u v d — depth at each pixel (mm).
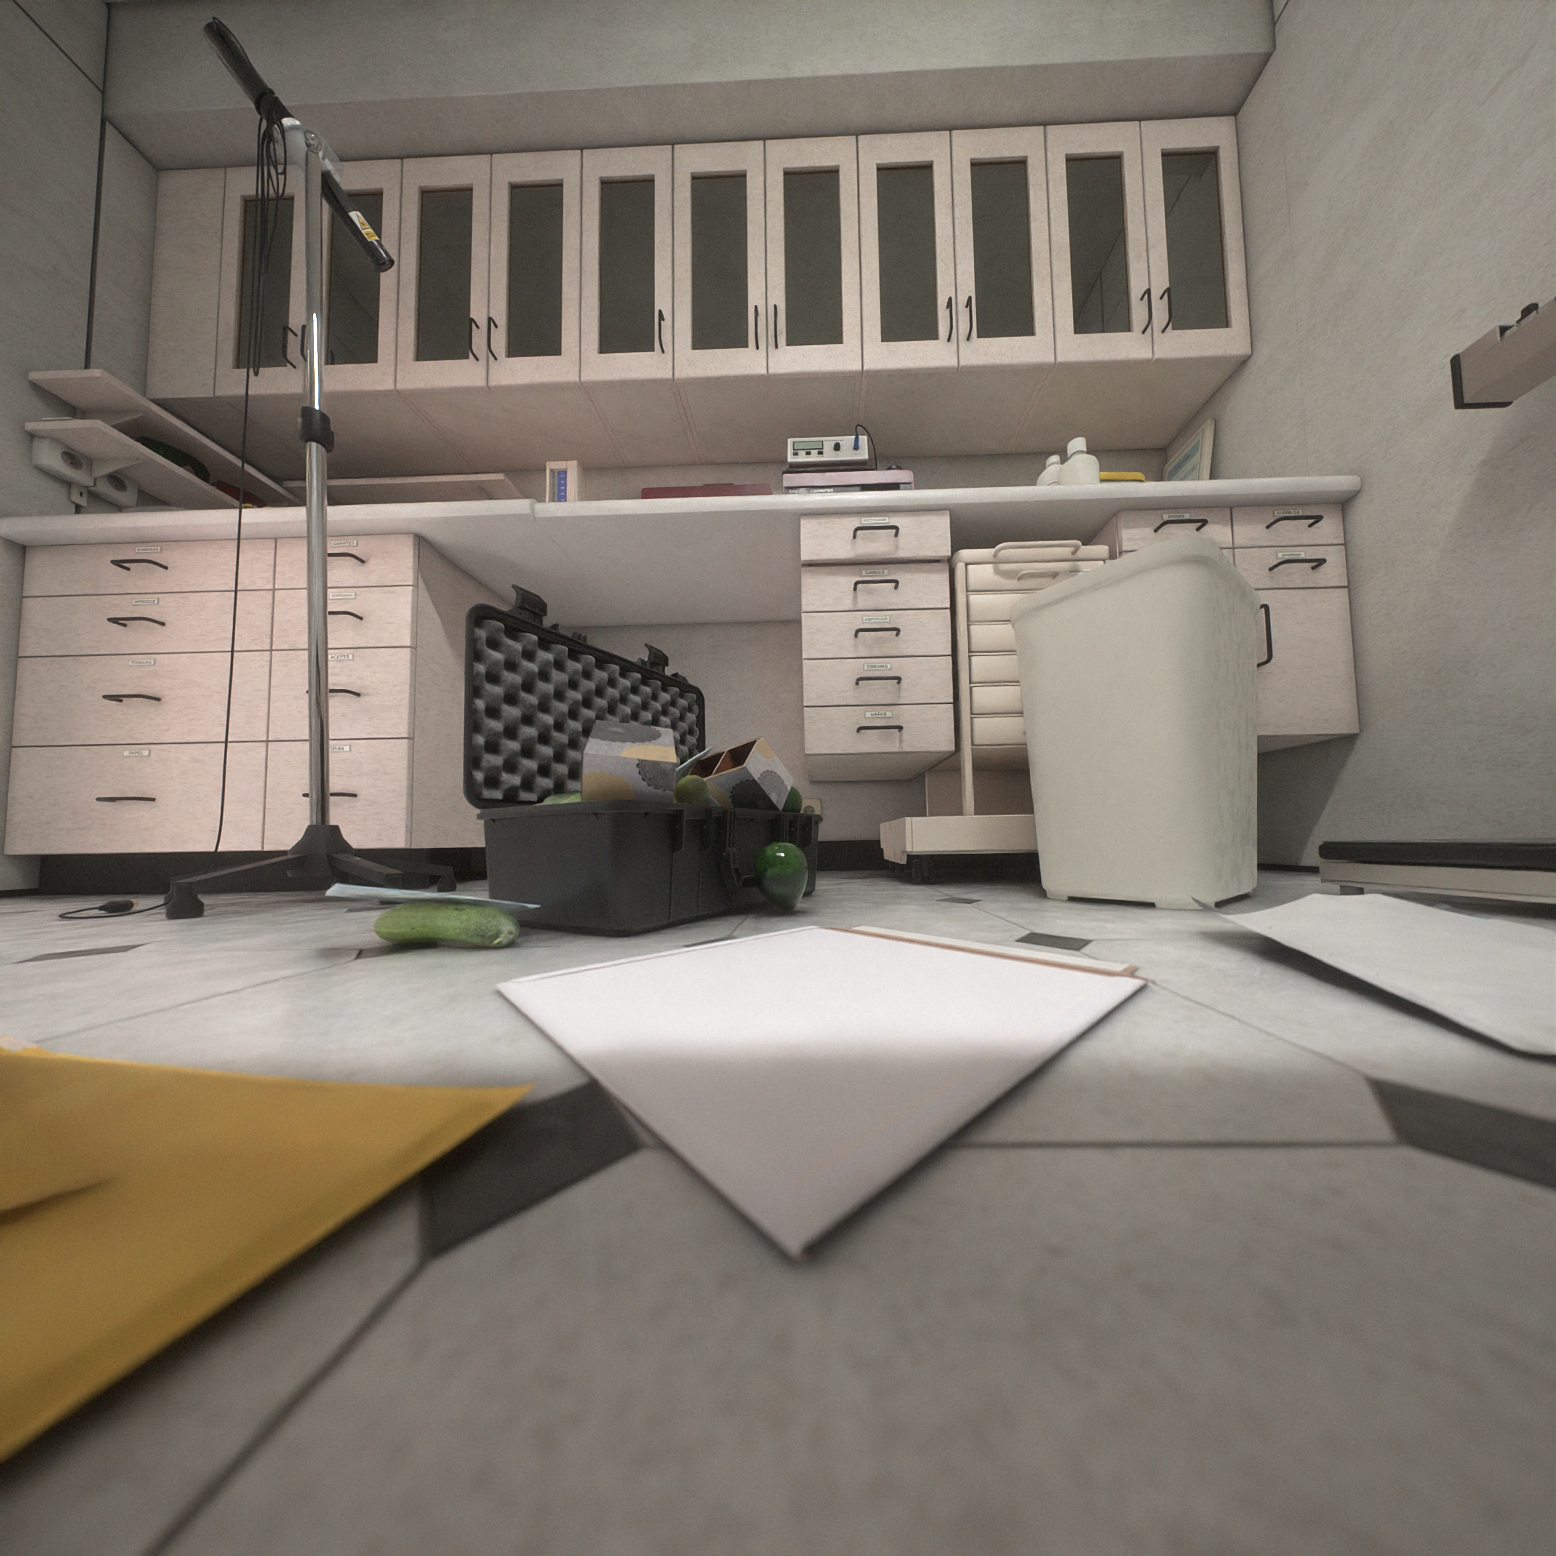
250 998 350
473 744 693
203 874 870
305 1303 114
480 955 474
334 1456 85
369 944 537
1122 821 727
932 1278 118
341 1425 90
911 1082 200
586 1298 114
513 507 1148
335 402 1495
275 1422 92
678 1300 113
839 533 1158
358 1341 106
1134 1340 103
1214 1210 138
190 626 1209
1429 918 392
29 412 1245
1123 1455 84
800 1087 198
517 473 1785
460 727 1352
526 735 756
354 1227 137
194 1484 82
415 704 1203
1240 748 766
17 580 1221
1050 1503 78
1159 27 1322
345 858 956
